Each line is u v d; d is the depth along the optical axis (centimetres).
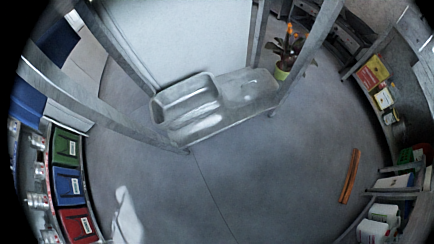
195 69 60.8
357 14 53.5
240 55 64.7
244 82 64.7
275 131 81.6
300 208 66.1
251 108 64.6
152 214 65.0
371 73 59.2
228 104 61.3
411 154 36.1
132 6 18.2
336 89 93.3
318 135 80.4
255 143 79.5
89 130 83.9
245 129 82.2
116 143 79.8
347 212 60.7
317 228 60.0
